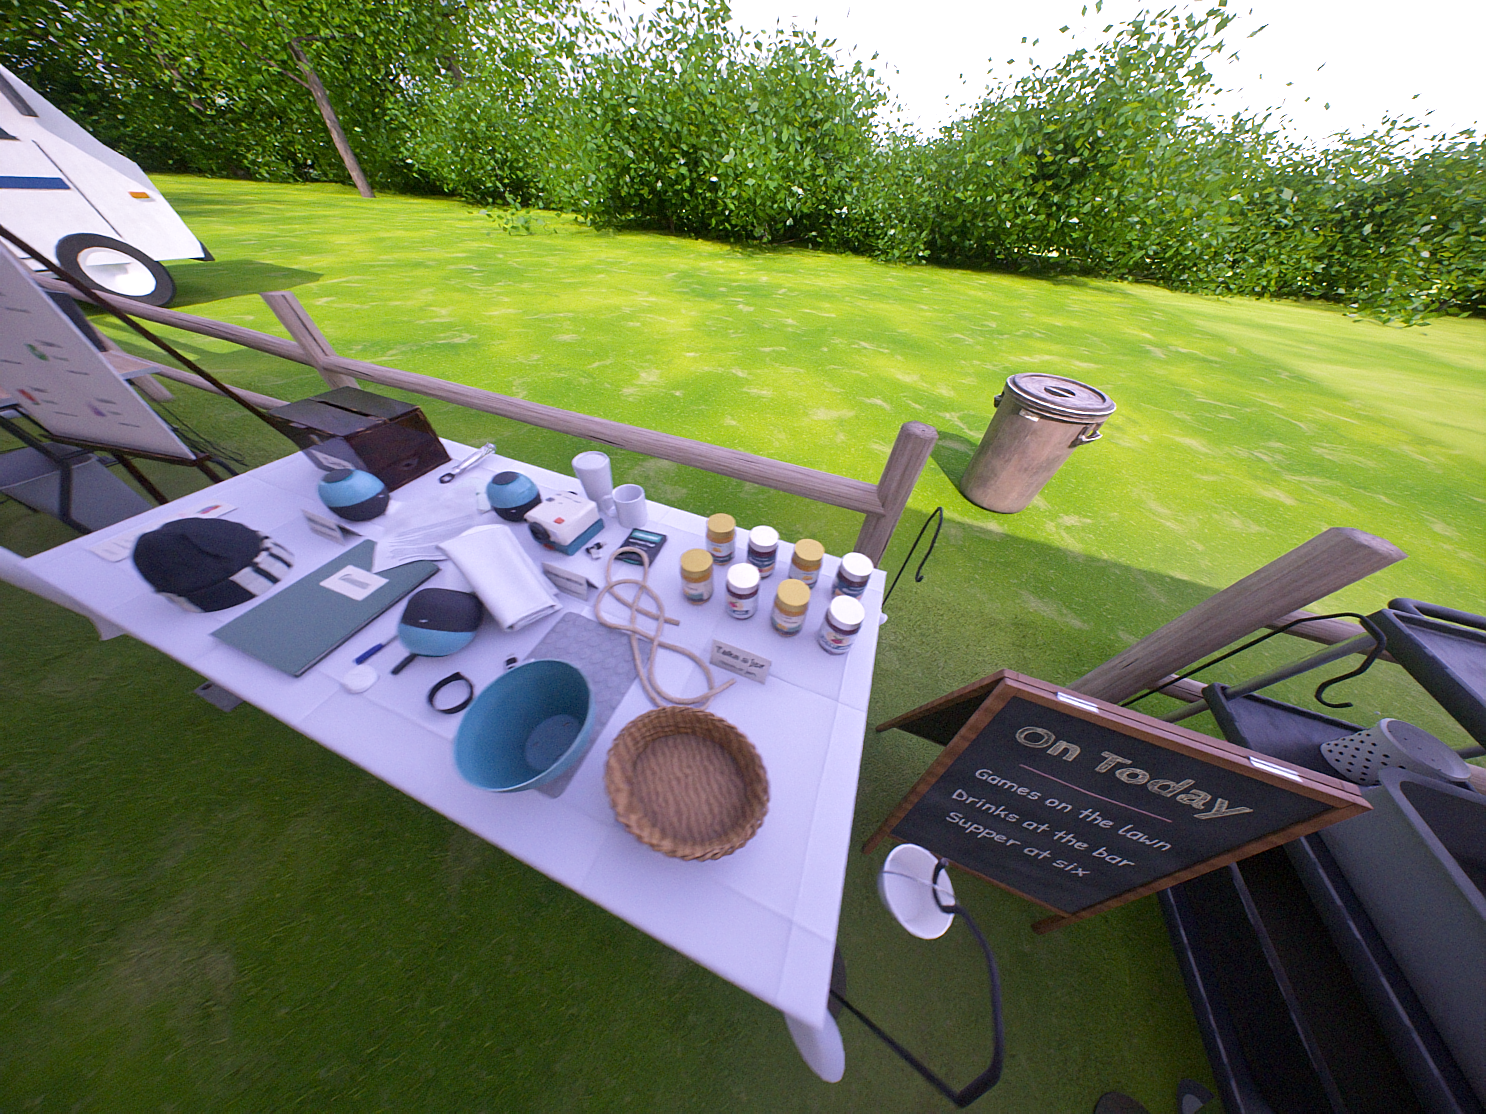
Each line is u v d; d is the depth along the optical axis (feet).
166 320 6.105
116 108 54.474
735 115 30.036
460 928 3.101
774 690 2.300
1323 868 2.285
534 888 3.257
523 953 3.026
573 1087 2.600
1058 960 3.194
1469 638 2.286
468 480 3.567
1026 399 6.257
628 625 2.478
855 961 3.103
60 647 4.532
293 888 3.203
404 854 3.404
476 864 3.389
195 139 52.376
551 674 2.006
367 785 3.757
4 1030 2.615
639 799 1.841
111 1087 2.487
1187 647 3.447
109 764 3.742
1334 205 32.045
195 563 2.293
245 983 2.828
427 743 1.970
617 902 1.588
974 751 2.433
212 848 3.351
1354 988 2.740
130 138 54.683
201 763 3.791
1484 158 26.473
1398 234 29.127
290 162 55.415
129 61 49.121
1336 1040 2.557
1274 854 3.108
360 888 3.229
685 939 1.524
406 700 2.117
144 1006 2.724
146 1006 2.725
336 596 2.507
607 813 1.805
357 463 3.183
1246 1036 2.499
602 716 2.114
